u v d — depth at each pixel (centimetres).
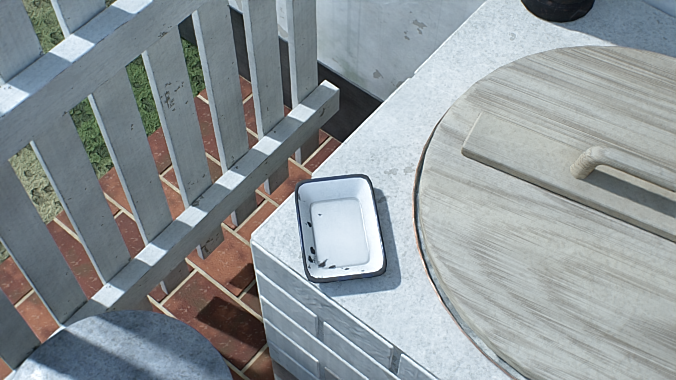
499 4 113.6
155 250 150.6
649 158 95.3
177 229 153.1
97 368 119.4
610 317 84.5
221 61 137.8
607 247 88.9
